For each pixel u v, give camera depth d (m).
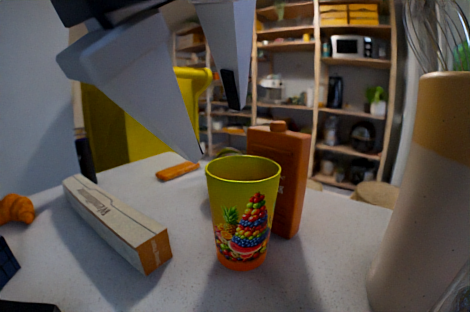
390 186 0.490
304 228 0.314
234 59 0.112
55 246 0.243
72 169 1.233
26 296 0.148
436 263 0.100
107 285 0.198
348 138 2.593
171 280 0.219
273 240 0.291
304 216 0.346
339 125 2.487
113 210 0.270
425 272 0.107
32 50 0.827
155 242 0.228
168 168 0.532
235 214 0.202
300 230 0.310
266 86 2.651
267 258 0.256
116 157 1.320
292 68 2.795
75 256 0.233
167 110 0.083
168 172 0.505
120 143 1.250
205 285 0.215
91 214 0.271
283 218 0.282
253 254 0.227
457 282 0.082
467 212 0.081
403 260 0.132
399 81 1.971
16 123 0.865
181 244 0.282
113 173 0.535
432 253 0.104
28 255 0.211
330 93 2.338
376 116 1.888
